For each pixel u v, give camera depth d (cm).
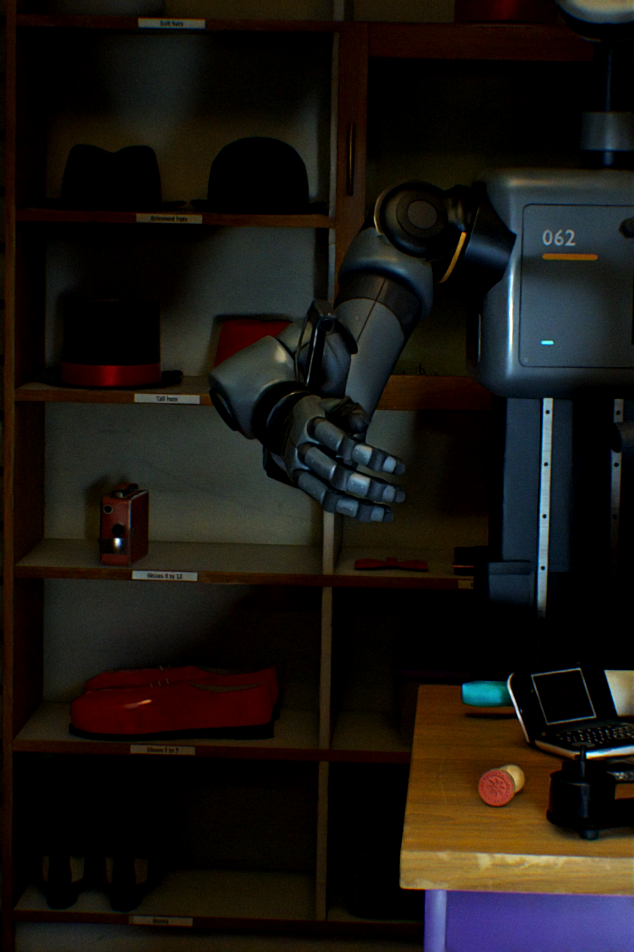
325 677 463.7
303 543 493.3
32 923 474.3
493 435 319.7
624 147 295.6
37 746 467.6
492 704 260.3
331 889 486.7
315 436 227.0
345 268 289.8
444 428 489.2
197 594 495.5
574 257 291.5
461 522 491.2
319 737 465.1
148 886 483.5
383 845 499.6
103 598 496.6
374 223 289.8
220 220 454.5
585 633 316.6
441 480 490.4
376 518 225.4
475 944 216.6
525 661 316.4
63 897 472.6
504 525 314.6
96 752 467.2
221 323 489.0
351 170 446.9
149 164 466.9
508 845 215.5
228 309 488.6
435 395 454.2
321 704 464.4
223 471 492.4
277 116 483.8
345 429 228.8
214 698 470.3
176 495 493.4
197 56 483.2
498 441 315.9
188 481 493.0
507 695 259.9
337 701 490.2
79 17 451.5
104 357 465.0
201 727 470.9
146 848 473.9
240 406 240.1
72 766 469.5
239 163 460.7
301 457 227.6
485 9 454.5
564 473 314.4
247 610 495.4
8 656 465.9
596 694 254.3
